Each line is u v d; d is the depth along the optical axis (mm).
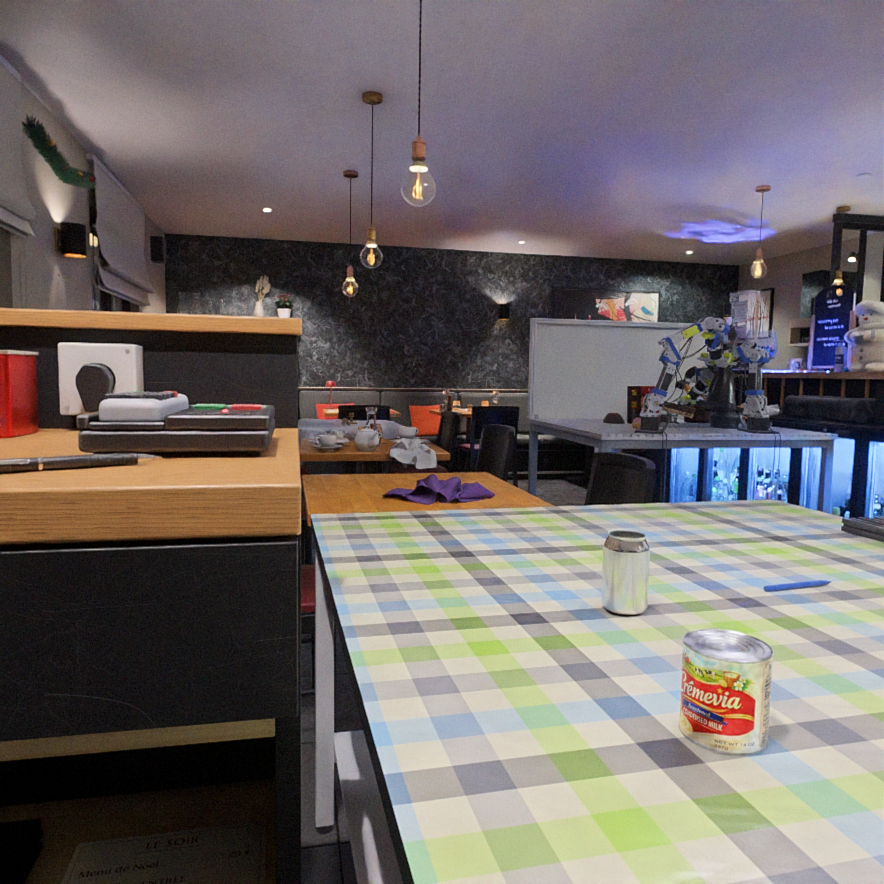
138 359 818
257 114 3684
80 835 808
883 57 2913
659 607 1034
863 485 3398
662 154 4230
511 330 7799
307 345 7344
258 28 2757
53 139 3748
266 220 6279
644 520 1660
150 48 2946
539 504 2013
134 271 5321
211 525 446
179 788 902
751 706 627
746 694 625
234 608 454
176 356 854
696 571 1230
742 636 686
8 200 2929
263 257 7169
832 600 1081
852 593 1118
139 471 497
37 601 428
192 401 862
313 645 2406
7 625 426
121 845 790
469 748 635
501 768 604
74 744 460
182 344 854
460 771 598
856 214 5594
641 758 624
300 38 2834
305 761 2004
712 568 1251
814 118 3606
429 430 7316
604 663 829
